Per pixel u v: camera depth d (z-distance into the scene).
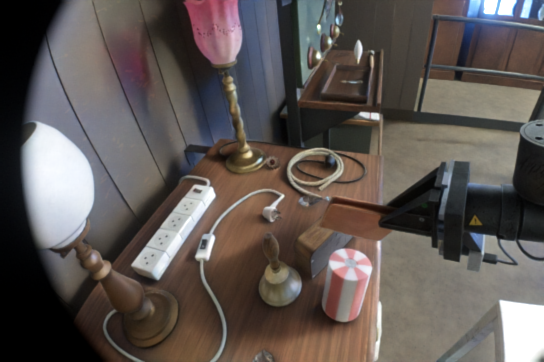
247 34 1.271
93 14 0.518
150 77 0.728
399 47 2.194
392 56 2.251
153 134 0.768
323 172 0.757
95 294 0.457
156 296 0.447
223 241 0.573
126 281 0.362
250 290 0.484
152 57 0.724
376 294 0.480
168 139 0.835
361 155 0.819
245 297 0.473
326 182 0.704
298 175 0.748
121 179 0.667
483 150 2.163
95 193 0.590
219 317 0.441
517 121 2.559
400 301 1.205
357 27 2.170
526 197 0.226
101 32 0.553
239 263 0.530
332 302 0.412
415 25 2.064
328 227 0.403
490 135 2.350
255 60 1.394
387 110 2.556
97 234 0.599
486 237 1.470
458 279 1.276
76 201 0.236
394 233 1.524
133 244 0.561
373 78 0.968
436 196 0.275
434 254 1.402
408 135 2.368
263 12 1.411
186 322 0.431
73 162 0.240
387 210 0.358
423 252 1.415
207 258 0.529
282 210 0.644
